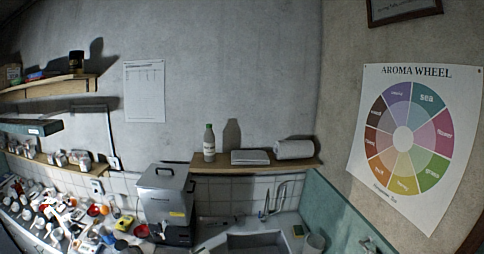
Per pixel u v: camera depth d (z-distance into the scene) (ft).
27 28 1.681
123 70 2.628
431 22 0.815
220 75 2.926
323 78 3.041
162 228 2.146
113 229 2.589
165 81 2.814
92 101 2.653
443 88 0.838
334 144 2.700
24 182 2.413
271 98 3.147
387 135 1.590
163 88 2.830
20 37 1.652
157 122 2.968
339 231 2.229
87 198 2.926
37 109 2.352
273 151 3.169
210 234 3.068
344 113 2.454
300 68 3.078
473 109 0.526
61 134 2.652
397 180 1.367
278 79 3.077
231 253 3.195
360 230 1.783
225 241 2.920
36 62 2.067
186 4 2.519
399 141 1.404
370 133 1.880
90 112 2.695
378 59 1.679
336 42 2.532
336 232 2.298
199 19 2.627
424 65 1.026
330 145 2.817
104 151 2.933
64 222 1.992
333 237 2.343
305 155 2.991
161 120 2.958
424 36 0.952
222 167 2.688
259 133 3.283
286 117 3.278
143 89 2.777
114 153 2.967
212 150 2.802
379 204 1.572
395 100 1.467
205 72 2.878
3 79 1.298
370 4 1.557
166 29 2.586
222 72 2.918
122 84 2.695
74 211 2.539
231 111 3.108
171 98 2.903
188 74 2.845
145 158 3.099
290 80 3.110
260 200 3.653
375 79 1.765
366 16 1.734
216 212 3.589
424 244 0.777
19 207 1.537
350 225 2.013
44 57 2.116
